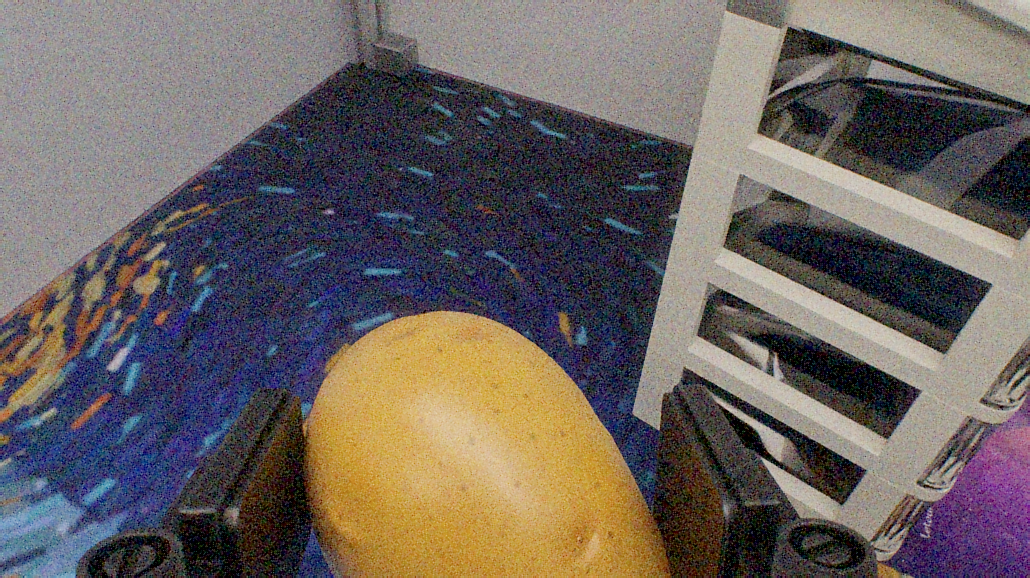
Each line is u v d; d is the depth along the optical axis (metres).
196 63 0.718
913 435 0.416
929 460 0.419
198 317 0.632
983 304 0.347
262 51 0.792
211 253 0.687
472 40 0.874
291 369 0.596
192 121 0.739
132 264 0.674
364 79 0.907
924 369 0.388
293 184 0.761
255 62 0.788
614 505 0.125
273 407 0.125
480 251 0.699
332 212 0.732
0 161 0.576
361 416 0.123
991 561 0.498
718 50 0.361
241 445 0.113
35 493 0.514
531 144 0.821
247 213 0.728
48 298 0.642
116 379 0.584
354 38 0.903
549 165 0.795
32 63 0.571
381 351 0.131
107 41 0.623
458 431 0.118
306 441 0.135
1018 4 0.273
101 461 0.533
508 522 0.115
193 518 0.097
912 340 0.399
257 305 0.644
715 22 0.726
